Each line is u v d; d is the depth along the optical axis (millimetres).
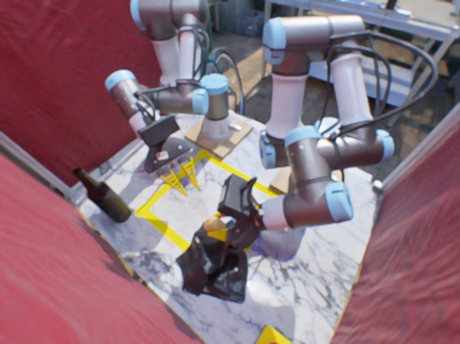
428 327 215
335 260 509
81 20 475
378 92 322
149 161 420
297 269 500
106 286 294
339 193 285
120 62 610
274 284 482
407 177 507
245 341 415
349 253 518
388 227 460
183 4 427
